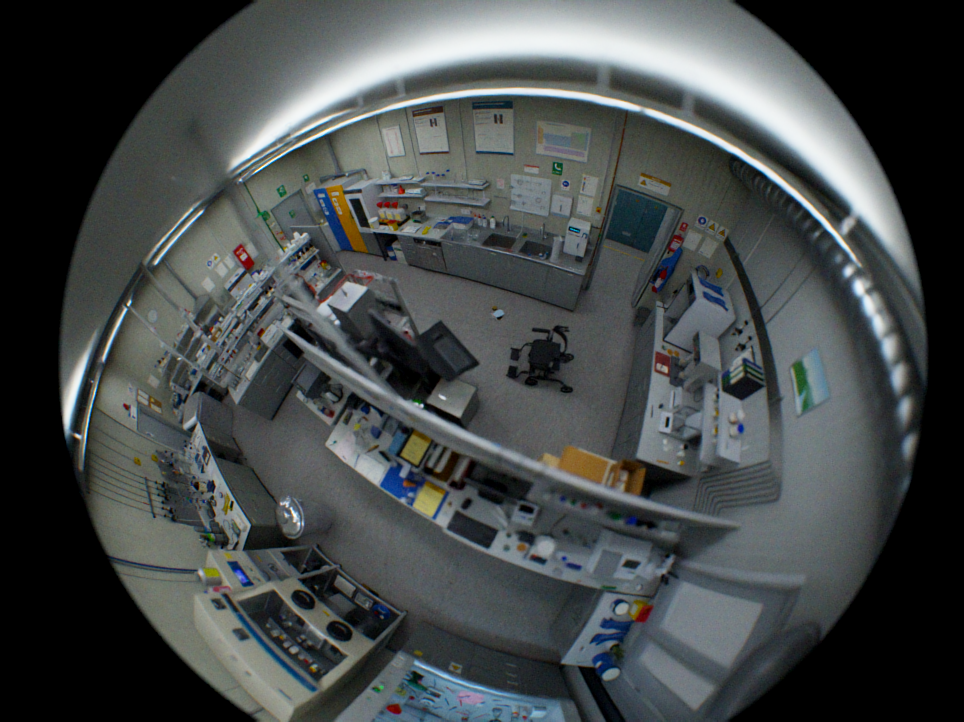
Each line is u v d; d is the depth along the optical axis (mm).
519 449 2917
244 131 368
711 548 1022
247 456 2760
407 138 2864
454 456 2018
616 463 1759
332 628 911
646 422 2105
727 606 473
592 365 3460
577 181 2678
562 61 574
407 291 4403
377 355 1931
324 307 2529
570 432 2989
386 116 2515
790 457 712
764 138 383
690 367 2191
